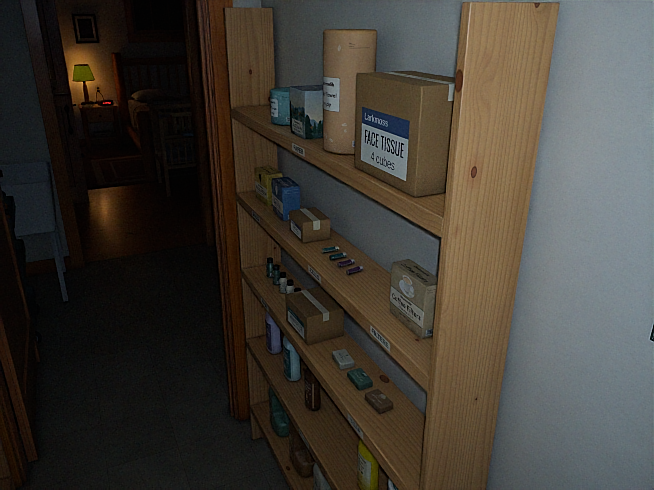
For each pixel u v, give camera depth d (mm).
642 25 746
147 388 2910
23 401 2319
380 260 1531
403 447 1311
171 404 2791
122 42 7869
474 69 815
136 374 3022
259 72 1968
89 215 5380
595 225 867
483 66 820
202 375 3014
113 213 5433
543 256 977
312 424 1861
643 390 837
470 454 1150
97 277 4125
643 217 790
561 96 886
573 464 994
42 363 3116
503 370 1098
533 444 1082
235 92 1956
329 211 1793
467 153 865
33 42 3627
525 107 882
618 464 902
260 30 1917
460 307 981
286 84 1953
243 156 2053
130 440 2557
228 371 2604
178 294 3878
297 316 1742
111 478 2349
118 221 5226
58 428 2630
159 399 2827
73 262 4237
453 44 1104
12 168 3817
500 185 918
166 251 4573
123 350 3236
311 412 1917
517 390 1099
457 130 844
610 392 893
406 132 1004
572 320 941
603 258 863
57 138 3888
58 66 5190
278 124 1667
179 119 6233
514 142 898
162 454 2476
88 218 5302
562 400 992
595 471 949
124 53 7930
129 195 5966
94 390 2894
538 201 967
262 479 2344
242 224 2149
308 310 1712
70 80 7760
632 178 796
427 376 1044
